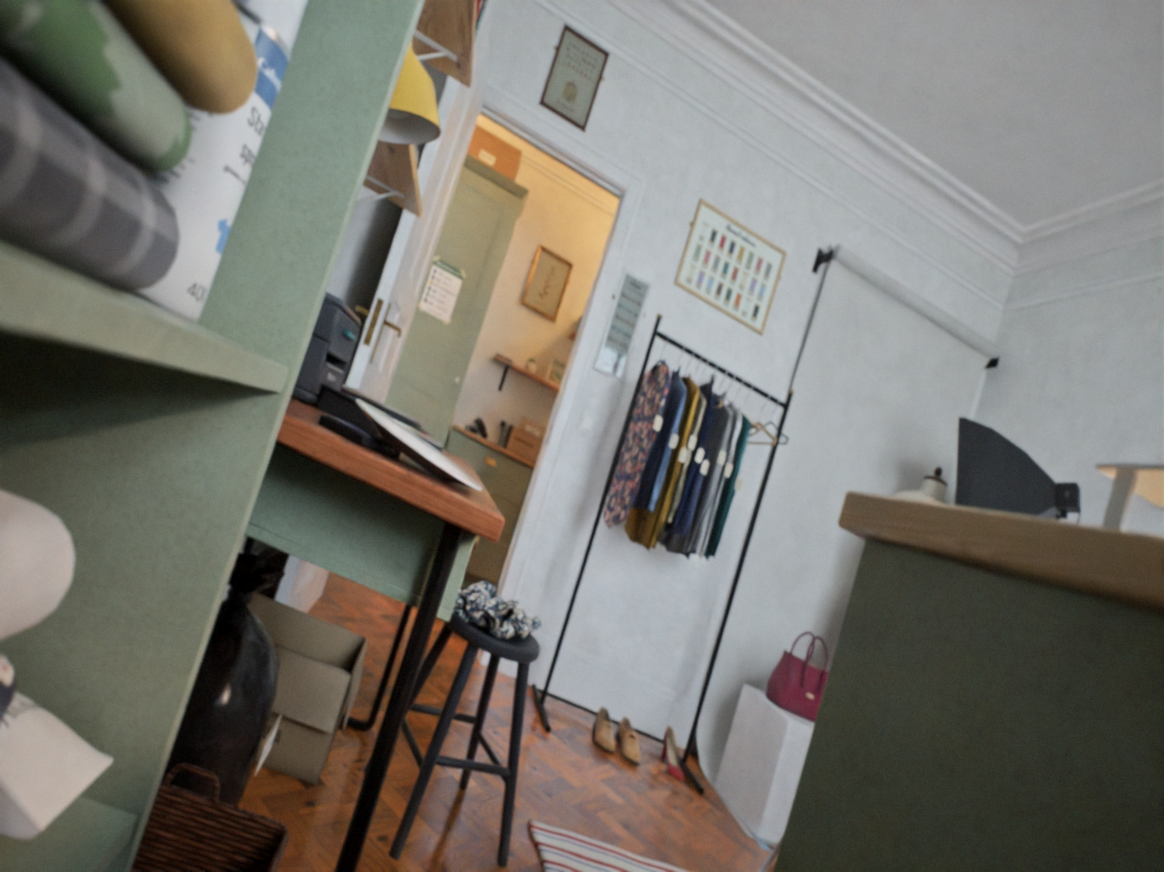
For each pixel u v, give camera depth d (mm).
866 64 2926
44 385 520
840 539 3350
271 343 558
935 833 405
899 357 3391
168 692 543
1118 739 325
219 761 1163
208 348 380
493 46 2967
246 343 553
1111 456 2779
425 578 745
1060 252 3330
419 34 1781
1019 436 3259
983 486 2622
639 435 2777
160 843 1032
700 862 2092
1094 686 343
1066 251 3296
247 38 386
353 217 2076
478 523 688
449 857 1507
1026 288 3510
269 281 557
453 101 2101
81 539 527
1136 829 306
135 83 314
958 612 440
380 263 2767
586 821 1992
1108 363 2923
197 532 546
